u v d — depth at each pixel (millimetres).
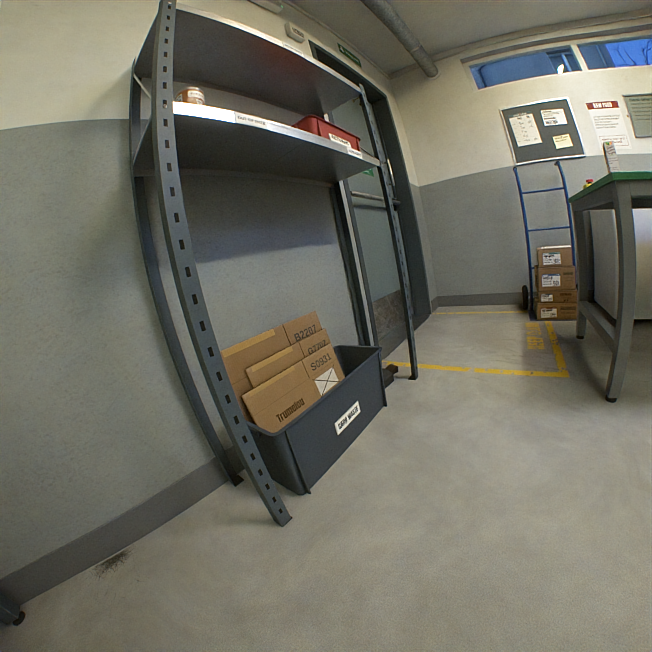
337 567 402
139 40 380
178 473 598
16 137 219
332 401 725
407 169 1948
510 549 328
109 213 472
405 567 373
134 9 308
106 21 264
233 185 757
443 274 2271
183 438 626
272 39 483
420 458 685
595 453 437
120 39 331
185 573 375
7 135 197
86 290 443
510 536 357
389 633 237
